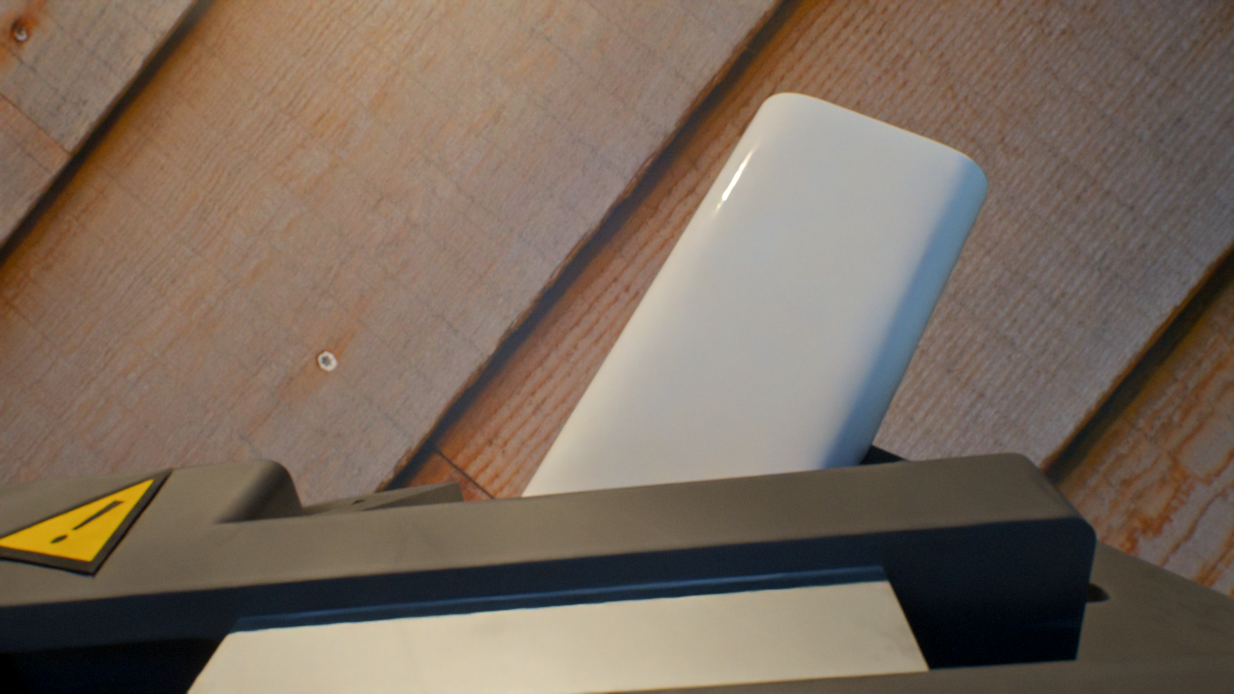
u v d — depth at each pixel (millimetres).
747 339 98
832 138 109
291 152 364
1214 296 330
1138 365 332
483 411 353
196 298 365
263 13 368
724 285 101
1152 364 331
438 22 361
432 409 355
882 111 344
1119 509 330
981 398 336
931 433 337
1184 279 332
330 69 365
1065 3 340
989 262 338
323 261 361
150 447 364
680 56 352
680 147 350
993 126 340
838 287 100
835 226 103
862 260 101
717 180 112
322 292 361
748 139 113
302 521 51
